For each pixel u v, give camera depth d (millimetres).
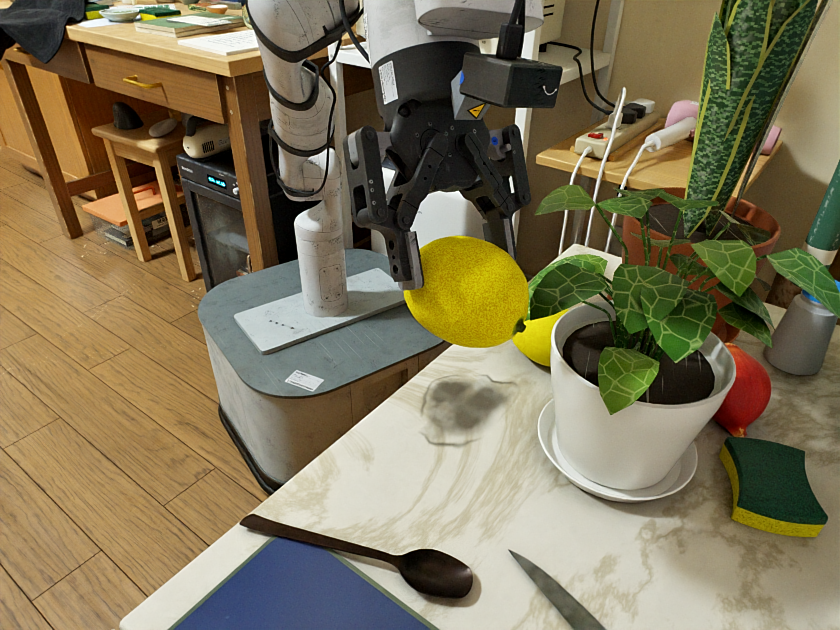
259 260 1441
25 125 1927
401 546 506
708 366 530
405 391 668
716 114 609
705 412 477
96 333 1678
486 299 382
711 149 627
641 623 453
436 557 491
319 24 655
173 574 1077
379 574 484
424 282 395
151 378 1521
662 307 415
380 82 388
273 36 651
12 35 1437
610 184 1470
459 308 387
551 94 343
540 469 577
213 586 474
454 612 459
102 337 1663
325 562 488
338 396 1068
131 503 1203
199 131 1515
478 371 698
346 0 647
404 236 386
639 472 527
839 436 619
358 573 481
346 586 471
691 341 406
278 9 629
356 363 1107
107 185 2200
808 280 409
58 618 1008
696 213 667
